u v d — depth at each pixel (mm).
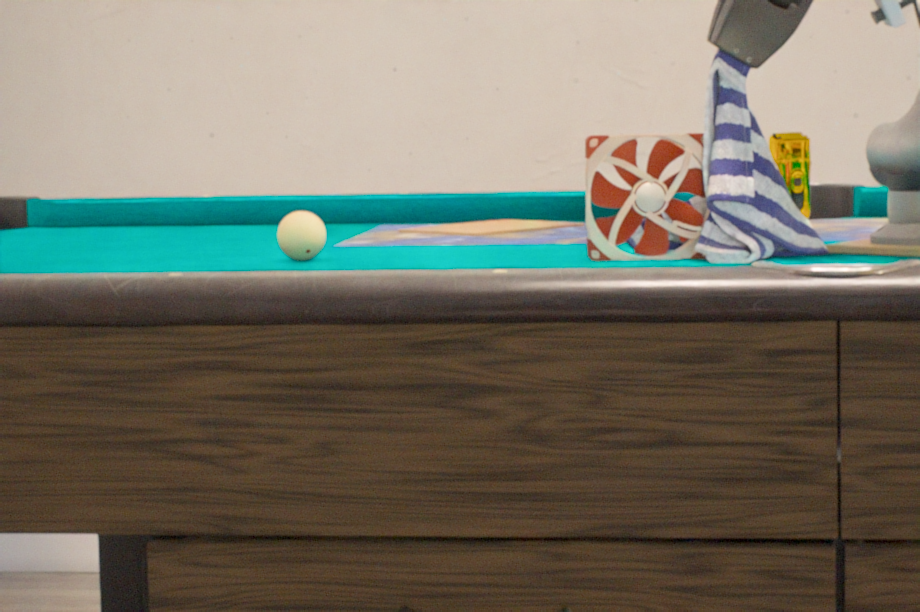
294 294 2025
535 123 4373
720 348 1991
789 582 1990
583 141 4365
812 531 1997
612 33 4337
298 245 2681
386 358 2030
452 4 4370
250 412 2051
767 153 2626
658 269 2038
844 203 3292
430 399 2029
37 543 4575
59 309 2050
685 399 1999
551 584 2017
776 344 1984
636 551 2005
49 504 2085
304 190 4445
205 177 4468
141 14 4451
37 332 2069
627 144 2615
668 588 2004
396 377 2031
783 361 1985
